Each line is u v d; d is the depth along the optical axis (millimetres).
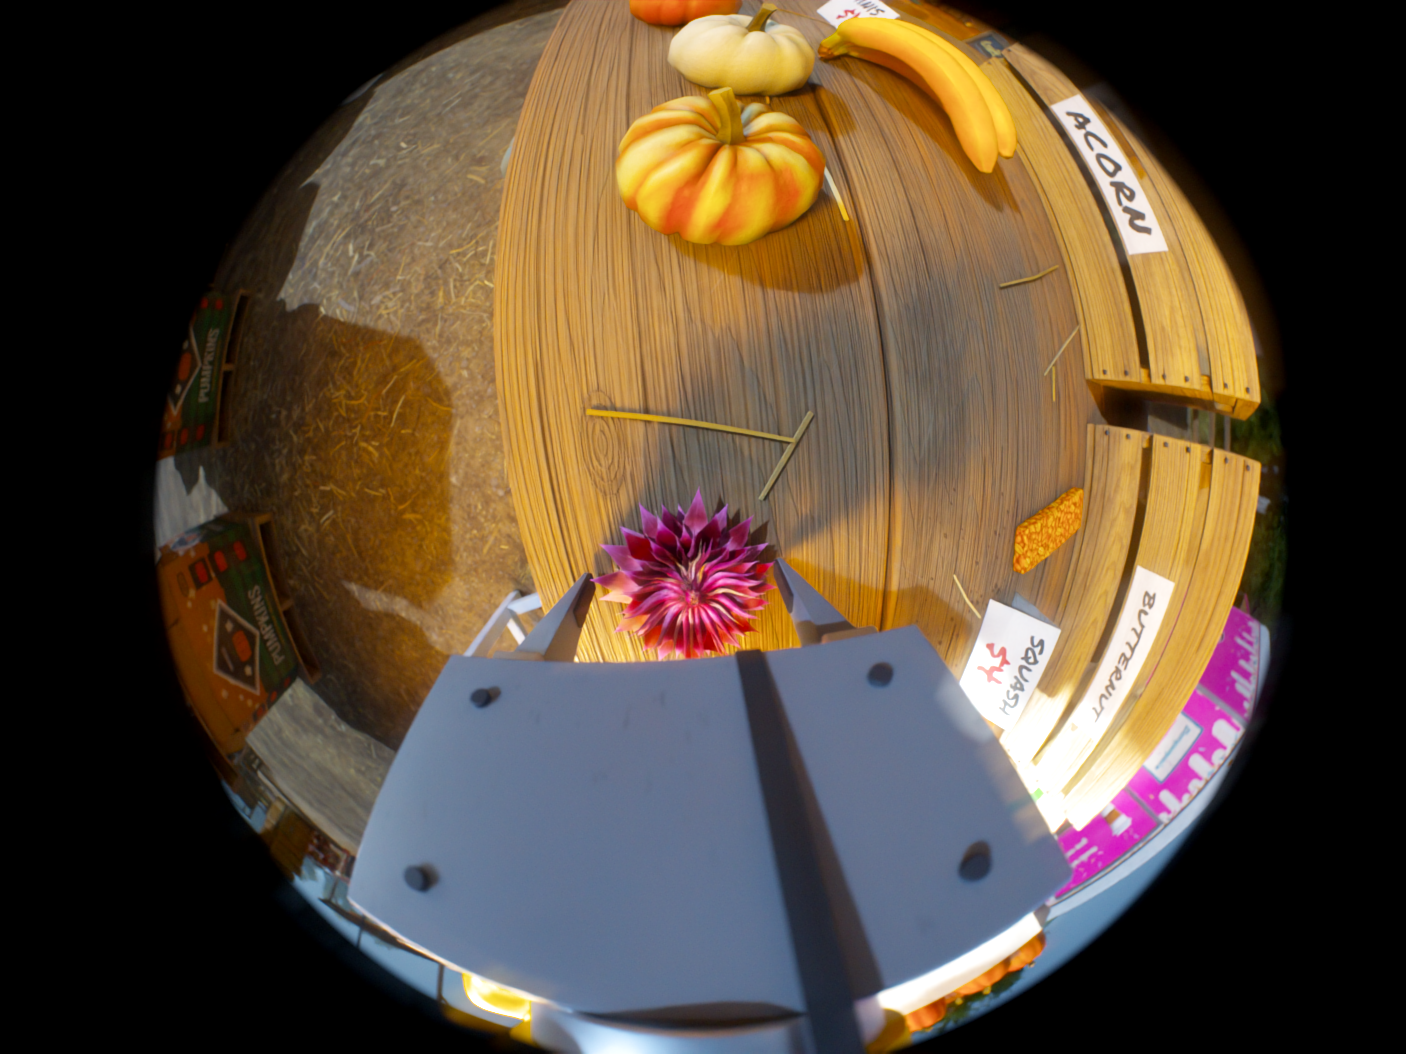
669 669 82
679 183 93
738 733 64
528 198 116
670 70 90
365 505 886
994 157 97
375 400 802
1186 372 75
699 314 153
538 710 68
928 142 126
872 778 50
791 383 168
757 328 158
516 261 128
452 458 928
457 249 723
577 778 53
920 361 175
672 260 142
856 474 186
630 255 138
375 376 778
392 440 859
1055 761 219
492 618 883
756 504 182
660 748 61
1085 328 178
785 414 172
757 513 183
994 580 232
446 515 969
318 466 784
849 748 58
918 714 62
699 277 147
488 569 1042
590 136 107
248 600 497
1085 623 226
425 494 935
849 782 50
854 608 210
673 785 53
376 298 683
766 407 170
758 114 78
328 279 552
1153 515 142
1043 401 198
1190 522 97
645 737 63
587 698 73
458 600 1048
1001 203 146
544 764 54
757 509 183
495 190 674
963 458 196
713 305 152
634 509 173
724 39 52
